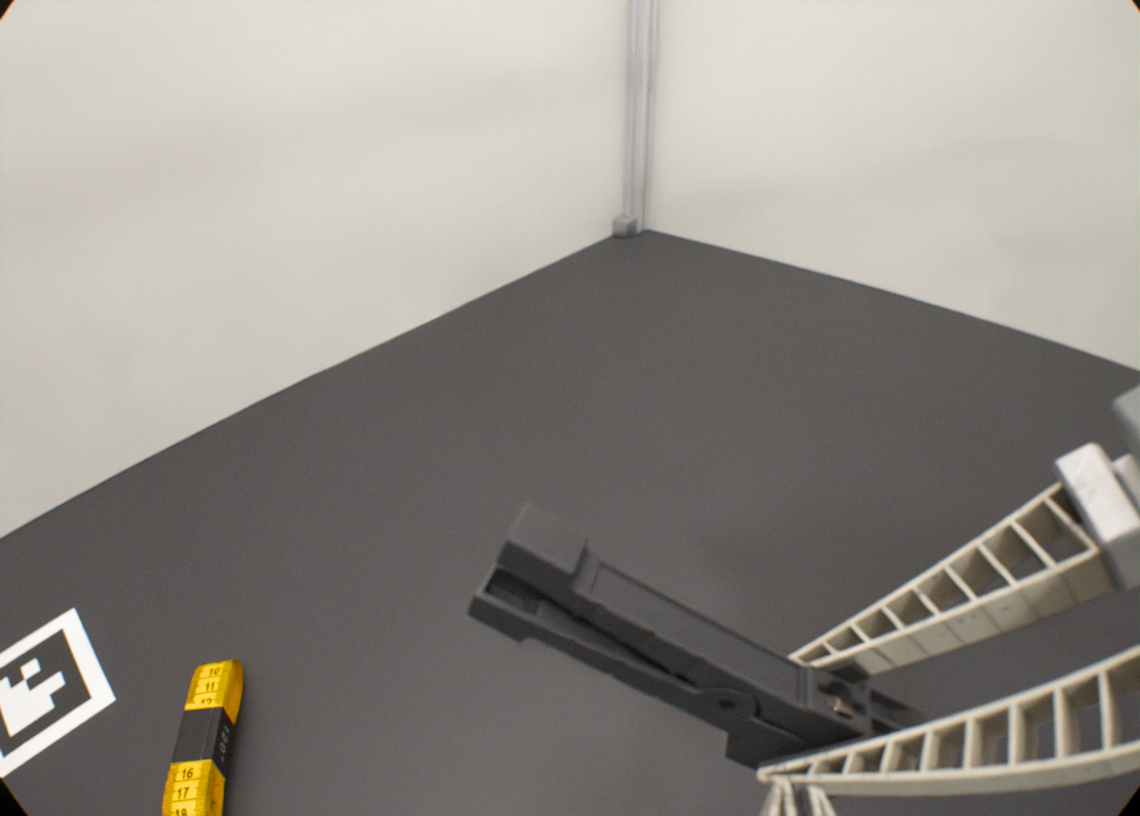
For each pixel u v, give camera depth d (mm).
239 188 468
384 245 601
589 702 313
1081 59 490
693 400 544
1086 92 501
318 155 511
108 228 401
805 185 741
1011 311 646
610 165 843
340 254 566
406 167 587
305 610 362
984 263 643
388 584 379
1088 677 104
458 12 562
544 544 145
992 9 522
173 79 397
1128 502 115
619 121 822
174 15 379
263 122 462
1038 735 280
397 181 585
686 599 367
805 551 396
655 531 414
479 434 507
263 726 299
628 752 291
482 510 433
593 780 279
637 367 592
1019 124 557
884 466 464
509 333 655
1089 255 566
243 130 452
